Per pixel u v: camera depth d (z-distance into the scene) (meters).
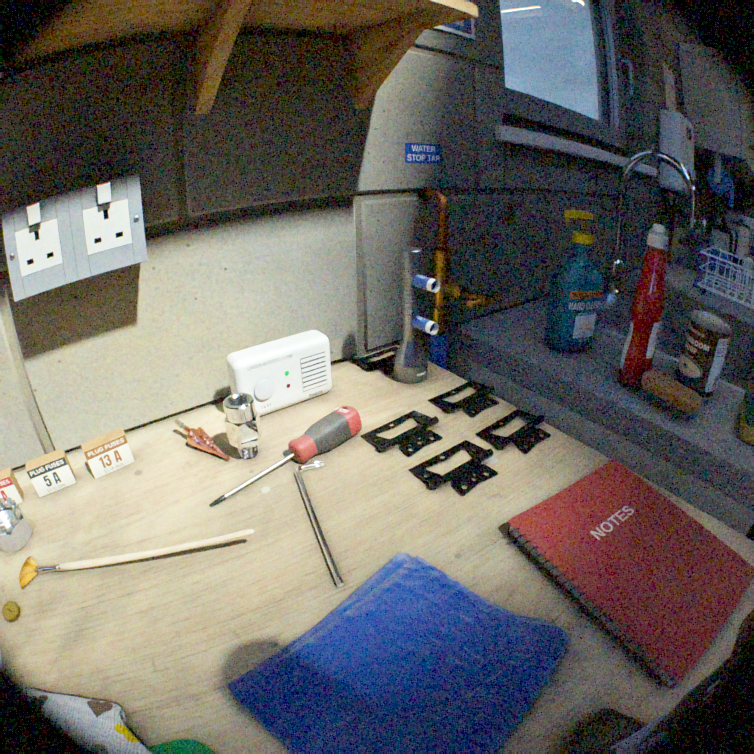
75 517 0.329
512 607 0.266
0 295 0.318
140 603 0.259
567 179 0.796
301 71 0.421
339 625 0.256
